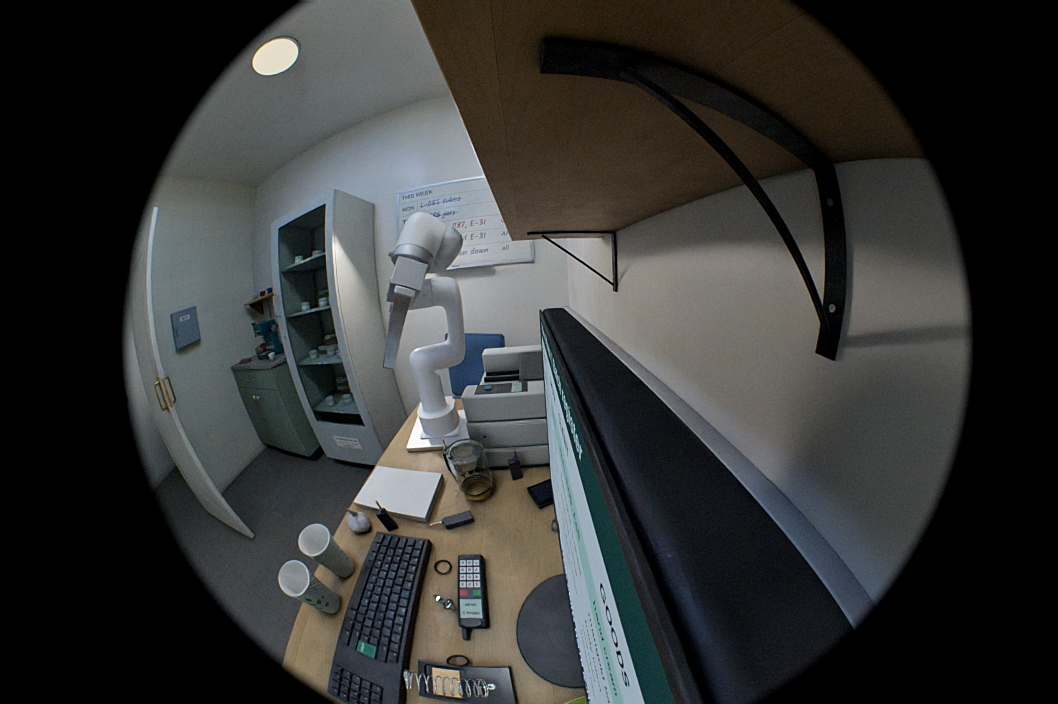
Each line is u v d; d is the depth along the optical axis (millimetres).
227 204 576
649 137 140
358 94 686
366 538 312
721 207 242
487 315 1539
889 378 52
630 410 79
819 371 134
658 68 58
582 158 192
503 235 1402
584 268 1059
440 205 1304
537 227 558
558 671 105
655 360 497
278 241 817
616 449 63
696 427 308
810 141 61
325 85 435
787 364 176
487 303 1518
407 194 1252
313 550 188
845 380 102
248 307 1146
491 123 123
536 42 51
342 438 1206
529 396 525
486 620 192
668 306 428
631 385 97
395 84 755
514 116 118
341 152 1053
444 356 676
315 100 502
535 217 449
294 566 121
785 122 59
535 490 490
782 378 183
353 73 477
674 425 68
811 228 121
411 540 323
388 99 879
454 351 691
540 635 171
